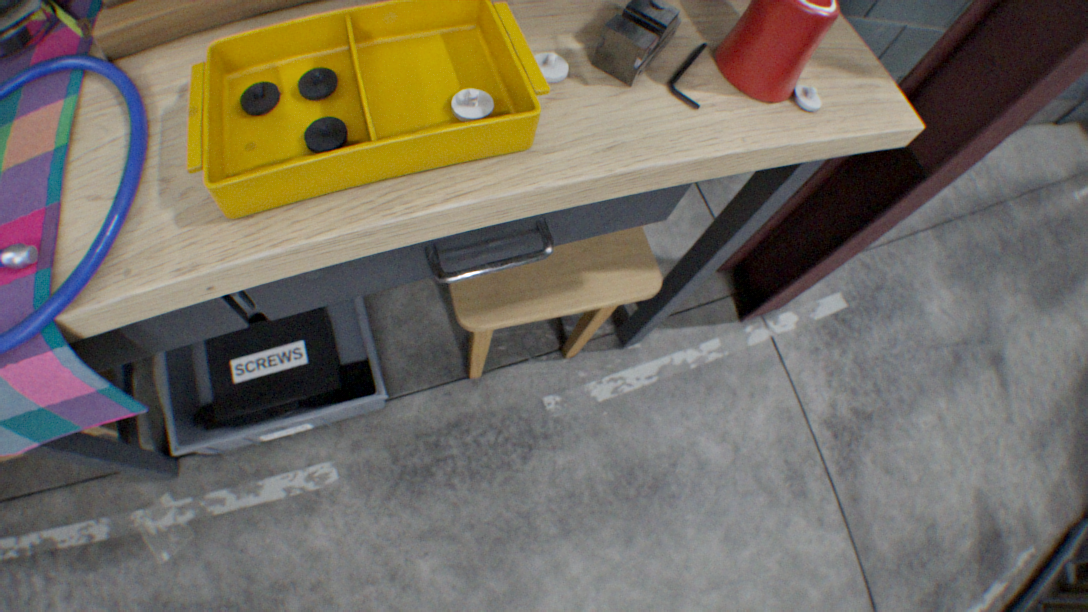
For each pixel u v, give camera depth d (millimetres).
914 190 742
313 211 316
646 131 386
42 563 799
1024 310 1602
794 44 368
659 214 542
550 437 1144
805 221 1105
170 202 301
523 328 1228
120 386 834
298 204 316
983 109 625
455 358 1174
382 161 312
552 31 414
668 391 1229
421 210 329
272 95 332
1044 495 1307
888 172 852
